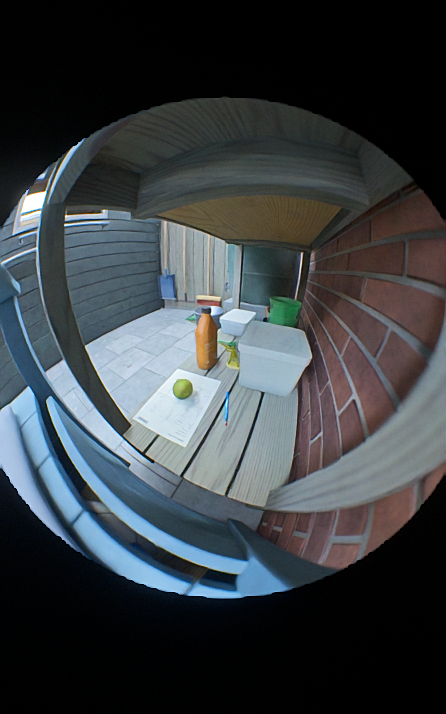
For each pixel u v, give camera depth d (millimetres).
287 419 343
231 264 975
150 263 1557
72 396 560
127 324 1506
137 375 804
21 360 82
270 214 245
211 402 393
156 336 1257
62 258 96
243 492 191
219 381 467
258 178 103
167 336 1262
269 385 406
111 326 1315
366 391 143
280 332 441
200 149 83
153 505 115
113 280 1176
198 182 126
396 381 87
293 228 313
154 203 161
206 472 227
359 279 195
